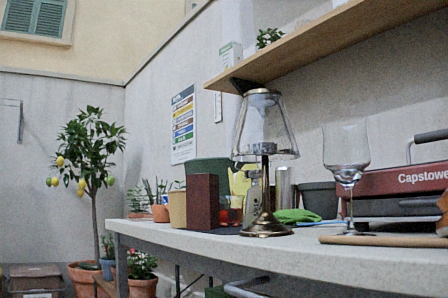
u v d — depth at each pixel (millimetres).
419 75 759
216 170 1051
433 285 230
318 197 828
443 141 701
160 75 2258
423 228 453
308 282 403
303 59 1059
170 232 664
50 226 2477
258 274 488
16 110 2437
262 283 459
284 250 388
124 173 2840
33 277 1959
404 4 696
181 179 1880
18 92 2459
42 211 2459
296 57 1044
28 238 2362
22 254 2314
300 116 1131
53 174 2552
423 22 742
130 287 1392
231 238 514
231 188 907
